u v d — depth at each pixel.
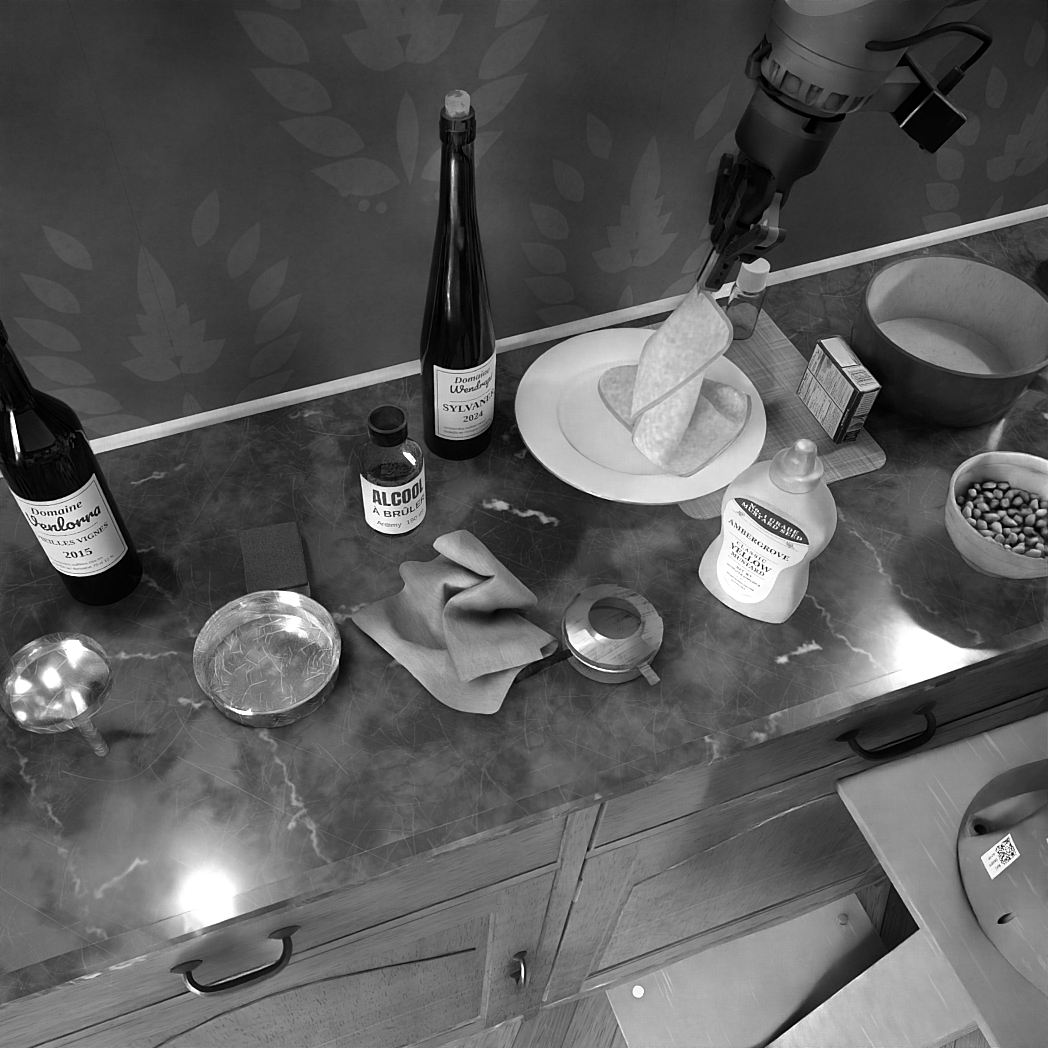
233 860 0.764
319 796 0.794
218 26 0.760
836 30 0.674
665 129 0.971
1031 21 1.018
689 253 1.111
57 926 0.736
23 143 0.779
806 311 1.137
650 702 0.840
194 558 0.939
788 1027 1.600
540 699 0.843
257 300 0.967
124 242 0.873
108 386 0.987
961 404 0.979
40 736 0.830
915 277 1.077
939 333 1.099
